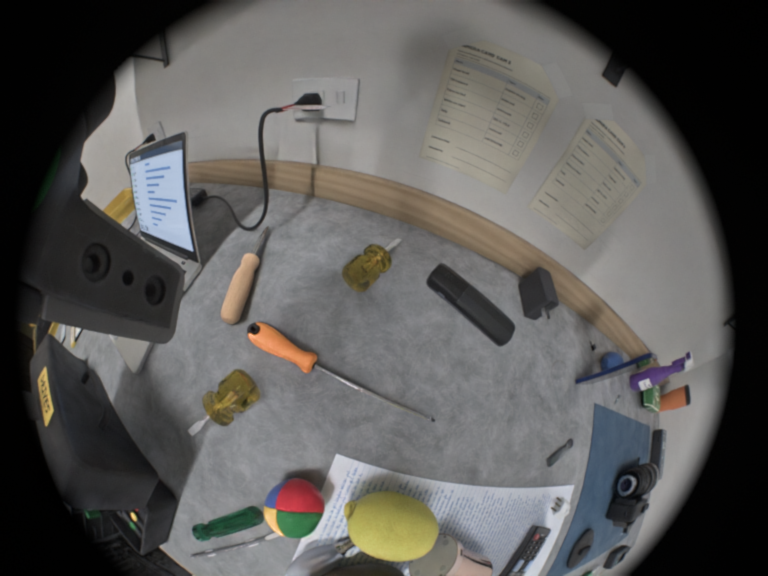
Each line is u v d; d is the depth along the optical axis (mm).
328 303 272
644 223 122
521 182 220
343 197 351
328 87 174
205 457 165
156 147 129
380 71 146
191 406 188
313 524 123
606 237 195
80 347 148
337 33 93
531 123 138
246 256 258
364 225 343
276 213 338
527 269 326
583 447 213
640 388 245
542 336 297
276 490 140
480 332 283
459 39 76
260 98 195
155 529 68
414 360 254
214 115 217
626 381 286
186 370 205
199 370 209
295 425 205
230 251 291
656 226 104
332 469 189
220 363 219
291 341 245
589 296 286
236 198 355
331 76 161
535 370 268
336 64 142
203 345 223
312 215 342
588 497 163
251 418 199
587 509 150
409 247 333
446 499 182
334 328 259
